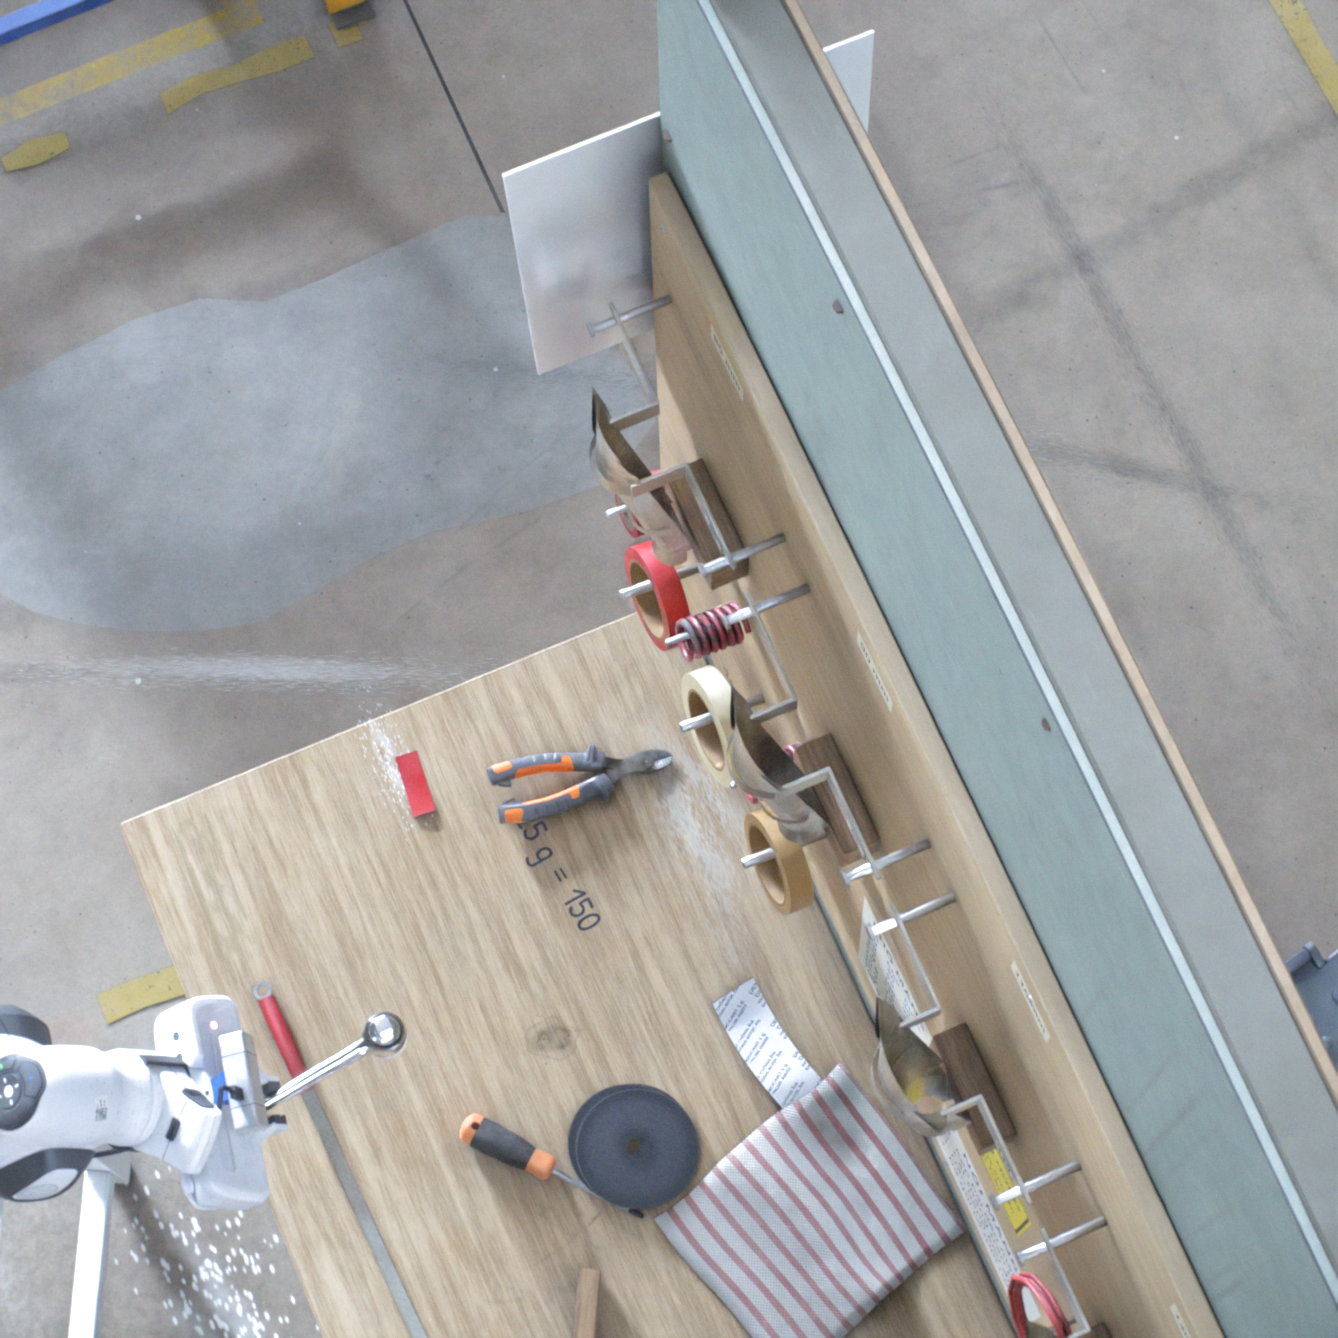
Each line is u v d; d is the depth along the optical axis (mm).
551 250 2374
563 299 2467
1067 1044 2066
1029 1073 2231
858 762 2422
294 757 3191
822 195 1893
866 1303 2979
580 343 2562
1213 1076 1751
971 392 1850
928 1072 2407
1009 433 1842
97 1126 2630
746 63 1924
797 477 2199
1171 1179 1978
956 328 1864
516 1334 2999
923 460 1849
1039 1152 2325
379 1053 2859
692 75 2051
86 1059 2634
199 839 3164
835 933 3108
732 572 2558
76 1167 2658
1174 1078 1853
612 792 3174
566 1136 3062
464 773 3183
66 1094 2599
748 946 3120
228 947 3127
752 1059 3079
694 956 3118
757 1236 3022
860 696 2290
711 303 2243
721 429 2416
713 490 2562
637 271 2476
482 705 3205
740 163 2017
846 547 2181
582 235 2372
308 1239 3032
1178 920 1746
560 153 2230
